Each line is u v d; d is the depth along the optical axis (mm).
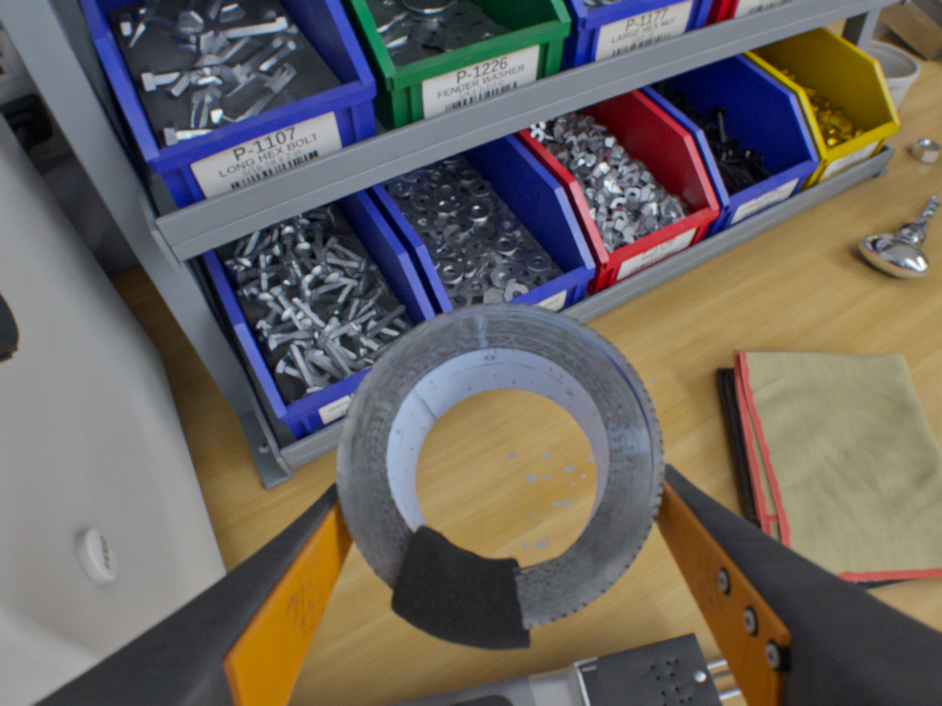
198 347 366
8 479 155
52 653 140
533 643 314
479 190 478
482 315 125
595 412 118
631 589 329
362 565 349
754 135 510
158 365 421
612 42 343
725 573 82
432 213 457
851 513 325
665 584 329
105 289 366
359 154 300
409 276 366
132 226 297
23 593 137
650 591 327
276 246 421
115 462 245
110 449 246
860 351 423
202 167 269
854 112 531
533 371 130
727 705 287
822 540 320
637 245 416
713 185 441
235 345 420
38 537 156
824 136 511
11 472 158
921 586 314
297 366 373
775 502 334
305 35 336
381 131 328
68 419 216
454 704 253
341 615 331
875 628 62
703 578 92
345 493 114
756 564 79
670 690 261
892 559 314
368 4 366
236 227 294
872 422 362
